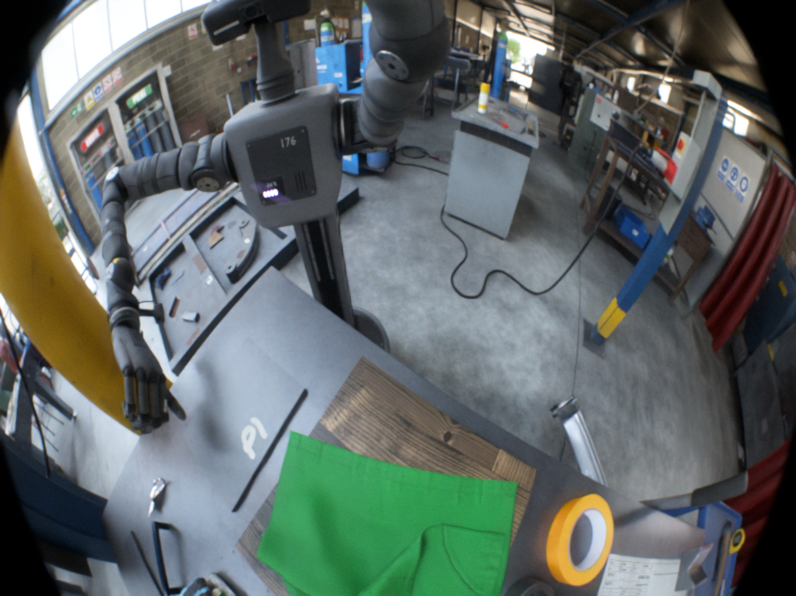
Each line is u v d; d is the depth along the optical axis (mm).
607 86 2451
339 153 404
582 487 248
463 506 254
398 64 167
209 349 366
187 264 1663
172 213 1941
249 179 390
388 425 316
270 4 183
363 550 224
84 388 253
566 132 3475
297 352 375
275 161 375
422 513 251
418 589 195
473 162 1565
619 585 131
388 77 193
